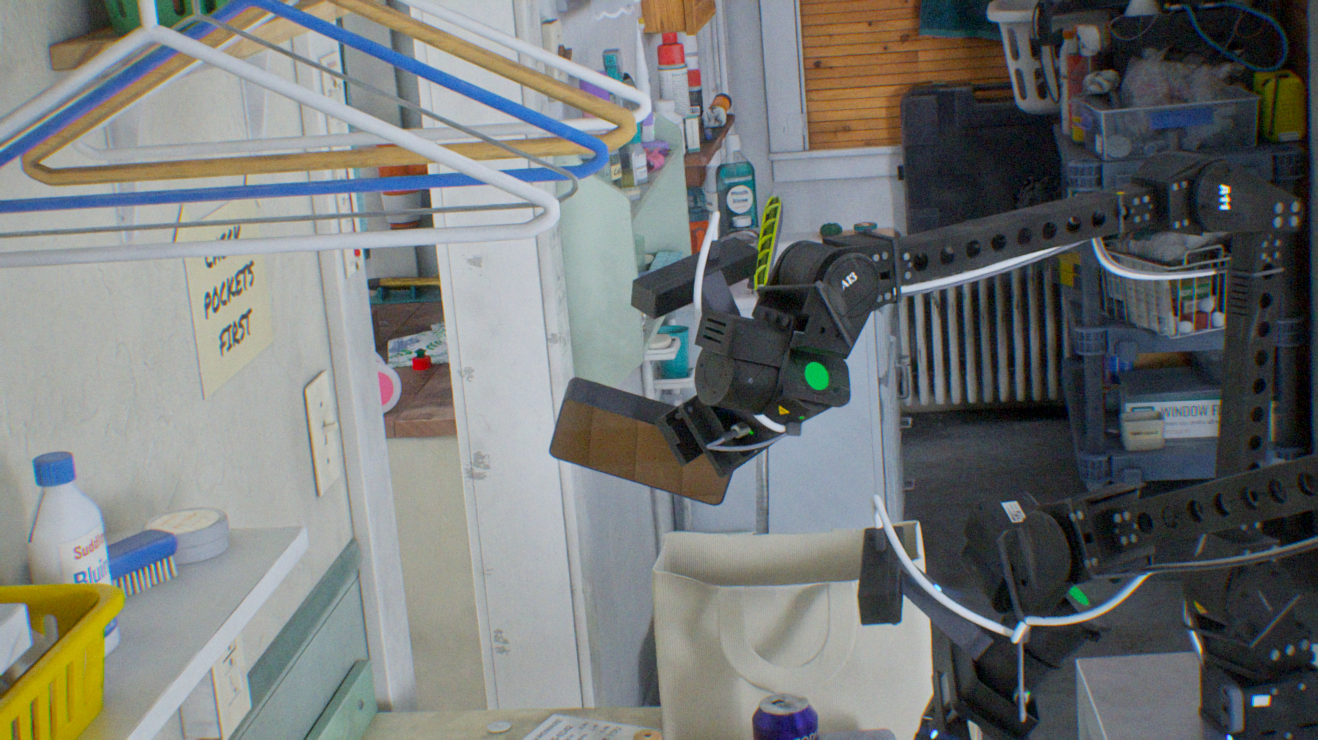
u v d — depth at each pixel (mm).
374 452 2320
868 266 1725
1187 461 5038
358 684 2228
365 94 4547
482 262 3353
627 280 3443
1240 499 1381
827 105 6115
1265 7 5025
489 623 3517
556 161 3408
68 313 1602
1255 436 2024
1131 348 4968
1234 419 2004
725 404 1715
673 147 4032
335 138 1417
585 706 3531
